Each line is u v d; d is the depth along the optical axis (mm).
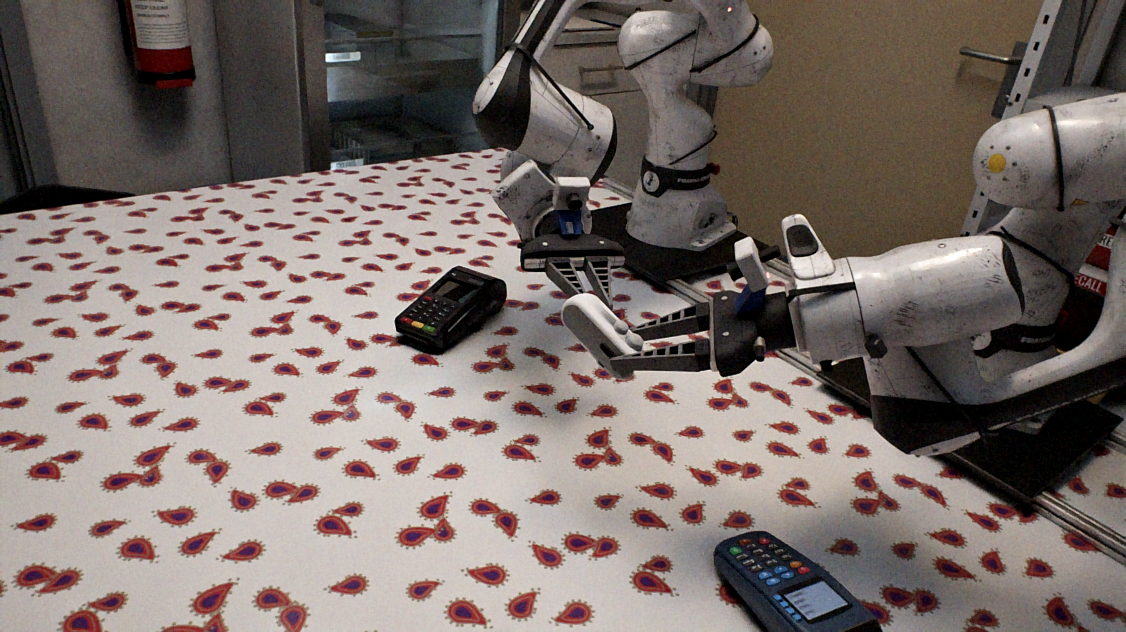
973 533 823
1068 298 1837
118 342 1000
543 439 903
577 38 2346
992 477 872
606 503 817
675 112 1271
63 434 833
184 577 682
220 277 1180
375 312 1129
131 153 2169
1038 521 849
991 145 818
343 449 855
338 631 649
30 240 1234
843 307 626
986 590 752
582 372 1037
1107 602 750
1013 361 929
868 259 647
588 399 983
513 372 1022
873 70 2194
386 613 669
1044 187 790
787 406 1008
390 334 1078
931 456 939
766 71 1242
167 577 680
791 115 2440
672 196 1338
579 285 800
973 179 2053
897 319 620
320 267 1240
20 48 1885
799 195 2490
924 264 614
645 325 741
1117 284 587
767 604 665
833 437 956
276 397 928
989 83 1962
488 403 956
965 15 1965
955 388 658
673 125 1283
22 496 748
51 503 743
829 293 632
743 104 2571
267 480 801
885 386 693
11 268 1147
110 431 845
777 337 664
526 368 1033
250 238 1312
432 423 911
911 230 2225
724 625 690
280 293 1153
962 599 740
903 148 2183
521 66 868
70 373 931
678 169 1315
